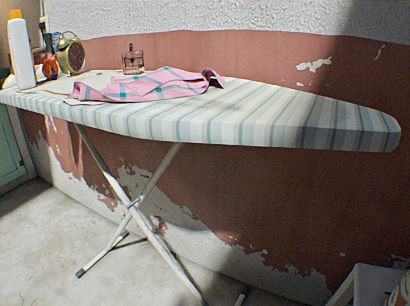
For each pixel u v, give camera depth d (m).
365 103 0.512
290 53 0.556
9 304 0.768
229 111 0.362
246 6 0.559
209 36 0.638
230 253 0.942
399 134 0.299
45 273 0.959
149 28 0.718
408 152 0.495
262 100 0.416
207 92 0.469
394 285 0.503
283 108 0.376
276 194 0.730
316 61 0.534
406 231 0.559
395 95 0.470
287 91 0.480
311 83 0.560
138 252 1.134
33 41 1.086
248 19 0.571
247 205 0.801
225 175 0.797
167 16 0.673
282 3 0.517
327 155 0.607
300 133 0.314
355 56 0.485
